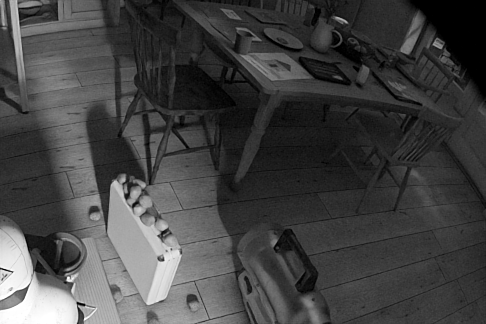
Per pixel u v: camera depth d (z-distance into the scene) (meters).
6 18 2.316
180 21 2.865
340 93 1.320
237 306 1.737
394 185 2.121
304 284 1.331
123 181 1.493
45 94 2.323
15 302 0.466
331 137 2.262
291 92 1.288
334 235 1.912
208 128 2.206
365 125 1.689
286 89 1.282
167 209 1.941
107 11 2.613
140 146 2.120
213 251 1.847
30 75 2.424
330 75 1.368
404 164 1.597
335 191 2.047
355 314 1.726
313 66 1.376
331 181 2.079
